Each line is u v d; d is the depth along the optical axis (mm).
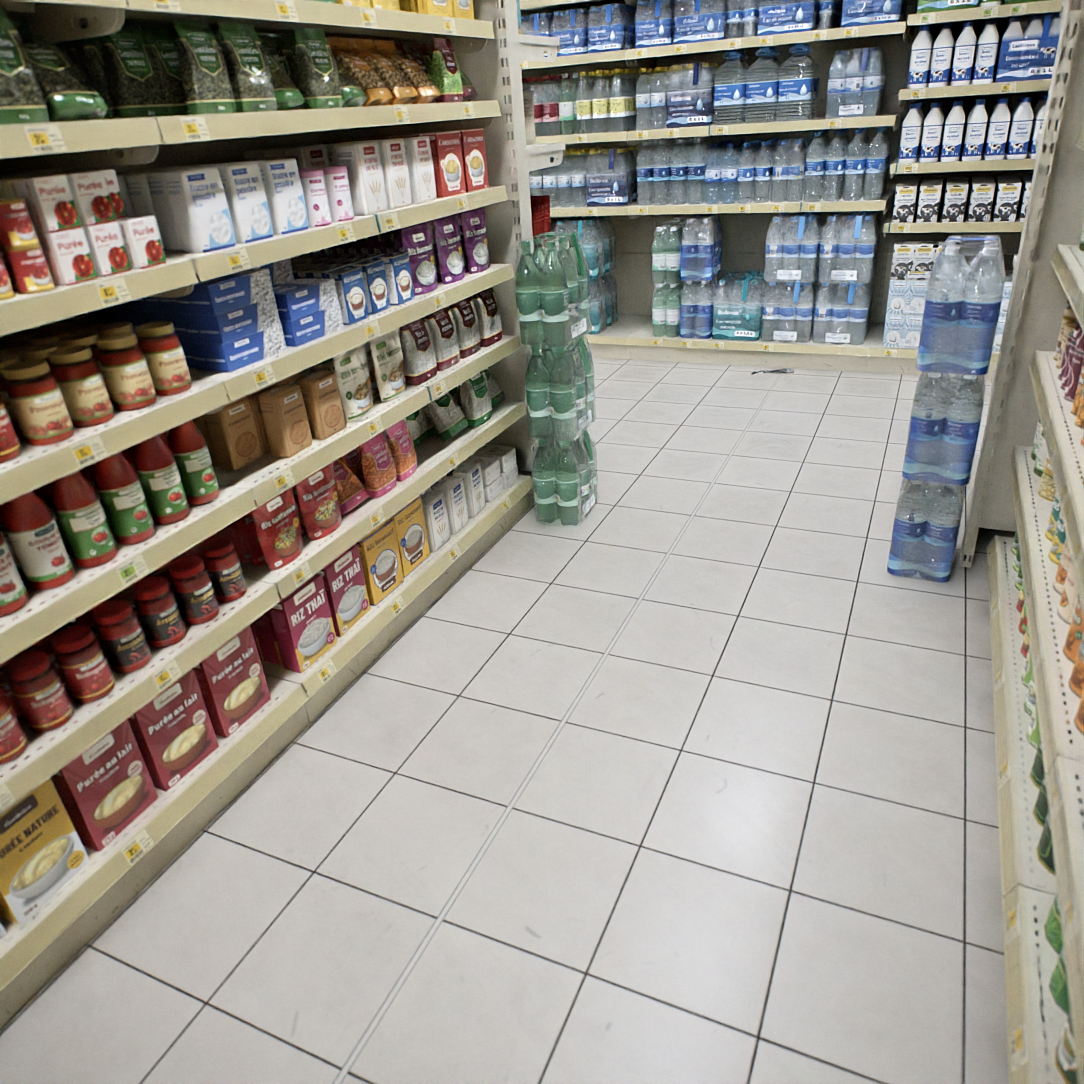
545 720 2031
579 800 1789
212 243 1629
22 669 1409
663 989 1394
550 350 2836
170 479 1605
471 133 2427
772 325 4440
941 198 4300
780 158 4116
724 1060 1284
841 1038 1301
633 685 2130
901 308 4140
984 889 1522
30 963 1445
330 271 2041
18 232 1280
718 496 3101
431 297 2302
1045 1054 1136
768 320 4433
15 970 1399
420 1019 1376
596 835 1700
